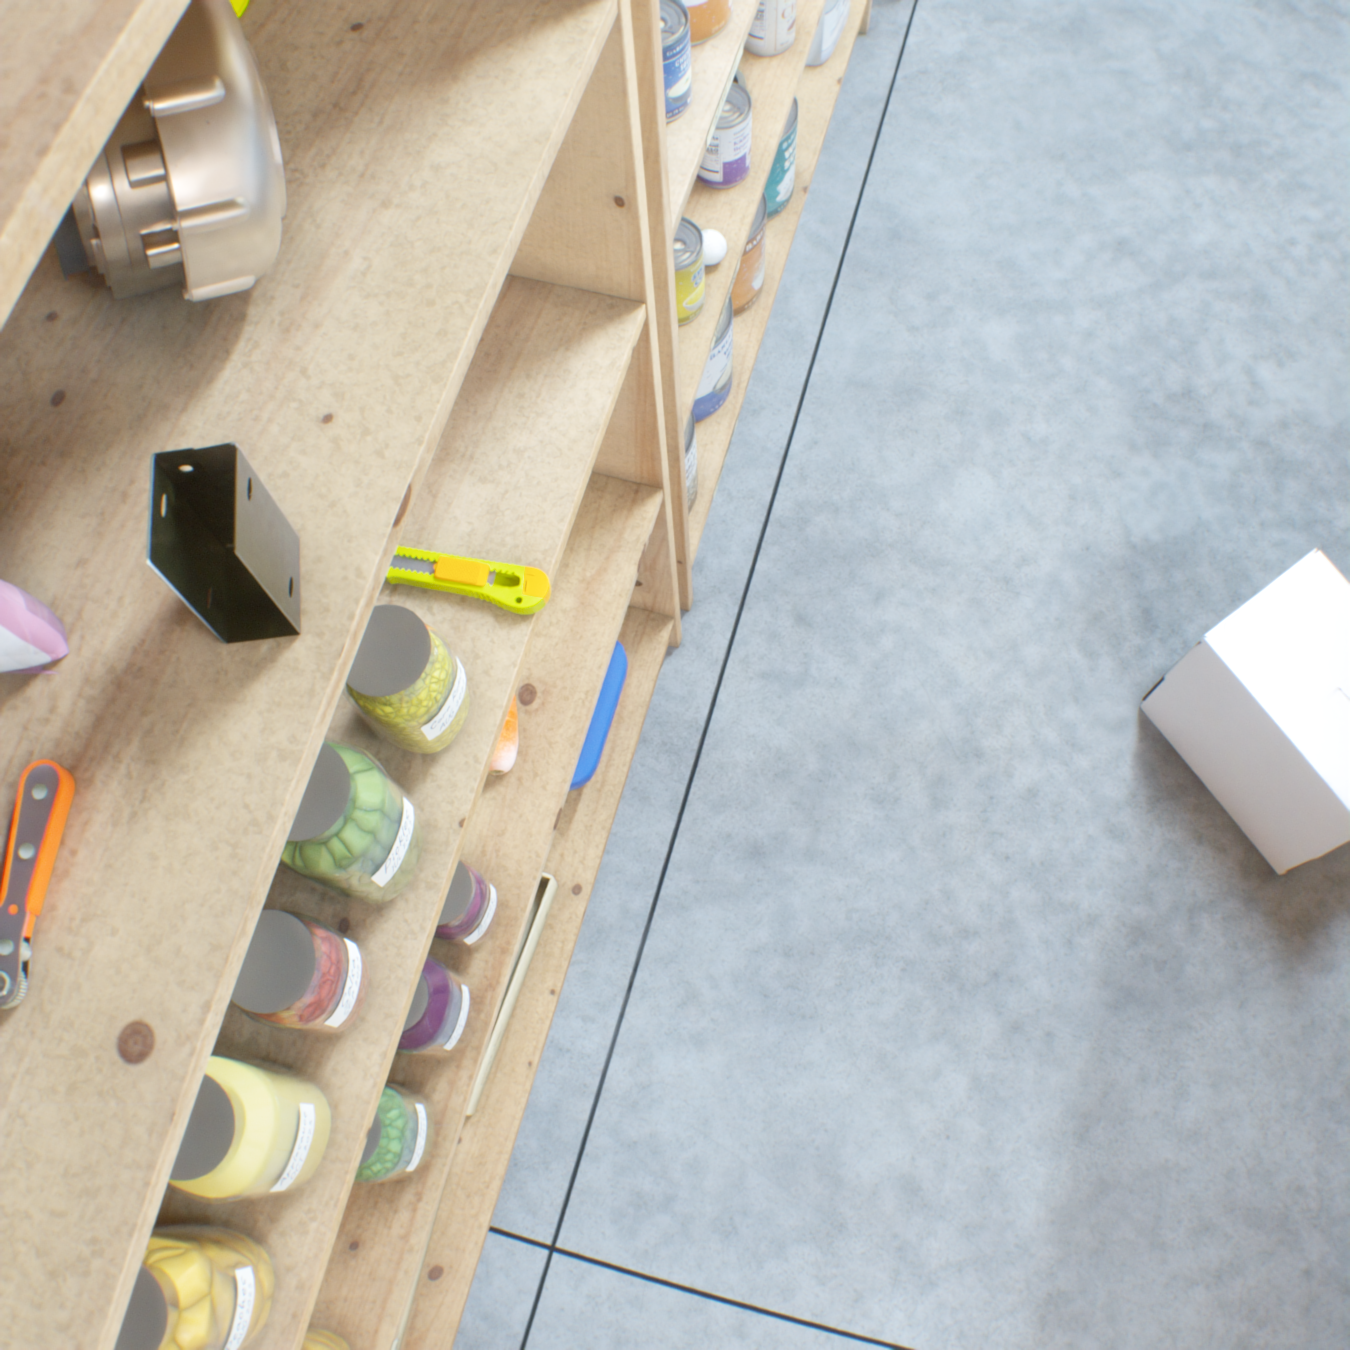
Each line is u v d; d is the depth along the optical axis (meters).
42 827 0.629
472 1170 1.598
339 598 0.679
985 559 1.976
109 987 0.615
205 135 0.616
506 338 1.138
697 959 1.795
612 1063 1.752
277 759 0.651
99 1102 0.597
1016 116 2.258
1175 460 2.022
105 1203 0.581
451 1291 1.549
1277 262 2.142
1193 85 2.277
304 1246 0.897
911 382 2.081
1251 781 1.724
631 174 0.987
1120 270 2.142
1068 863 1.820
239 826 0.640
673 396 1.400
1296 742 1.580
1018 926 1.794
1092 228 2.172
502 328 1.141
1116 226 2.173
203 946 0.621
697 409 1.898
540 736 1.384
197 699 0.663
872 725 1.897
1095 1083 1.719
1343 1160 1.667
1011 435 2.044
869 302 2.134
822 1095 1.729
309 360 0.728
